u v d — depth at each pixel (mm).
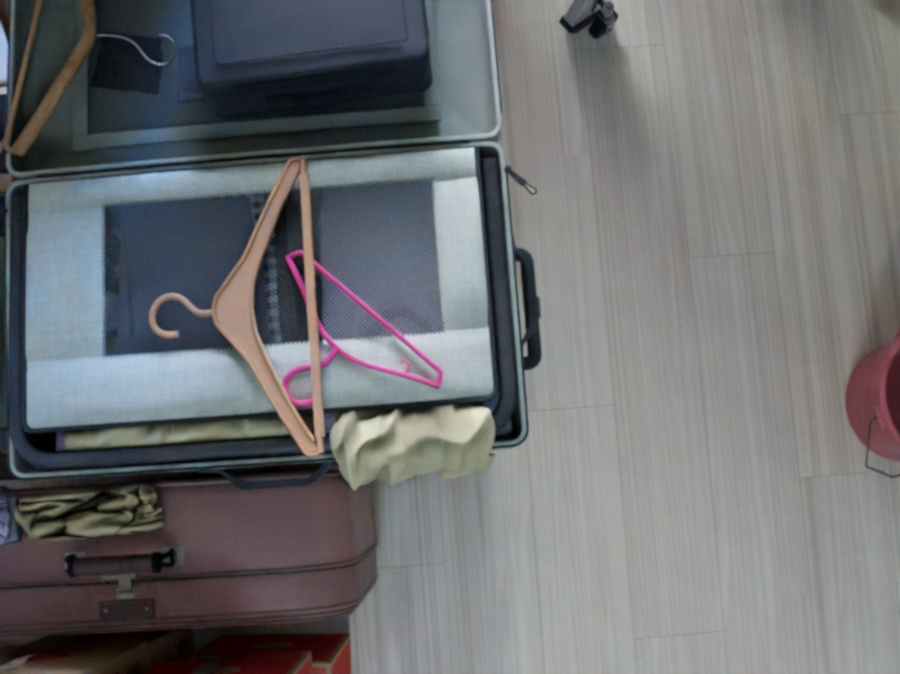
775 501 2224
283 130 1621
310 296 1480
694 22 2369
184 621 1631
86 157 1636
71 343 1493
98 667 1583
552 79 2351
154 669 1750
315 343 1465
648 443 2242
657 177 2320
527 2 2376
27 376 1491
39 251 1512
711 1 2376
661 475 2233
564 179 2320
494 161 1558
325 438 1480
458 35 1668
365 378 1473
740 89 2347
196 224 1529
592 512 2223
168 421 1475
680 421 2248
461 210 1520
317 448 1437
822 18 2370
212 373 1476
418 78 1581
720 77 2351
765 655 2181
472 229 1516
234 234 1556
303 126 1621
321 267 1502
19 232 1543
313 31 1511
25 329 1502
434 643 2188
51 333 1490
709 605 2195
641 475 2233
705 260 2295
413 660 2183
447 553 2213
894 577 2201
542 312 2280
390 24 1514
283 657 1783
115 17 1679
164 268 1551
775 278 2289
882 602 2194
